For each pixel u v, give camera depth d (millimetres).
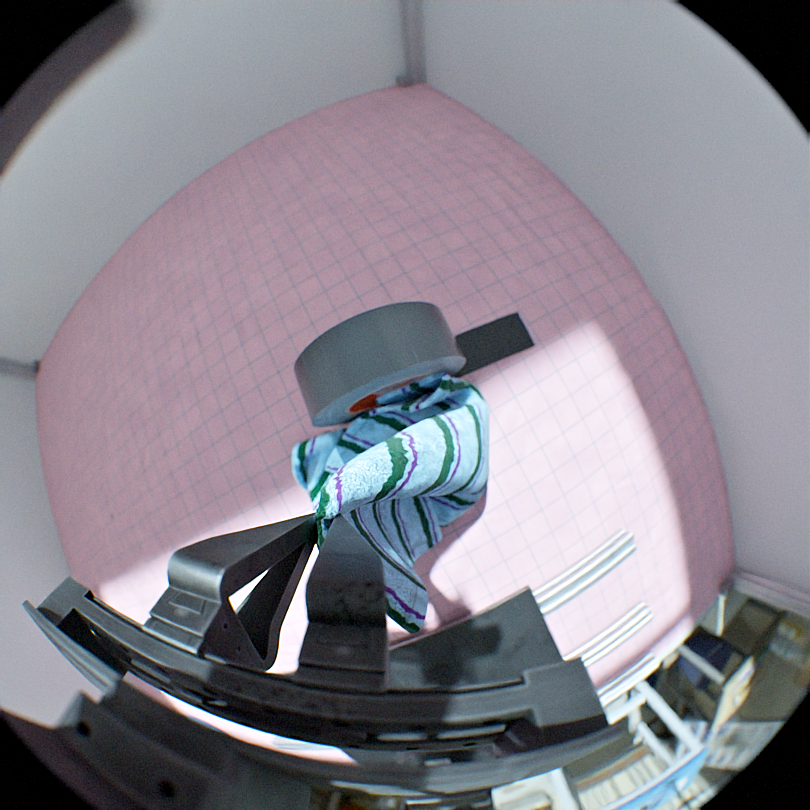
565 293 336
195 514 354
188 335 381
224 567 64
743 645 409
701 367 284
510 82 256
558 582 293
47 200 181
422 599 141
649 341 319
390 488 159
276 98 345
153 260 412
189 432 365
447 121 384
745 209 99
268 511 344
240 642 63
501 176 361
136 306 404
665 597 277
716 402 273
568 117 236
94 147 184
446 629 278
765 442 184
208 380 369
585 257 338
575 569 292
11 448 315
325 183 386
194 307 385
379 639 55
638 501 302
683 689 622
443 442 206
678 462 299
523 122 315
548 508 315
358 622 58
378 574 69
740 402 223
